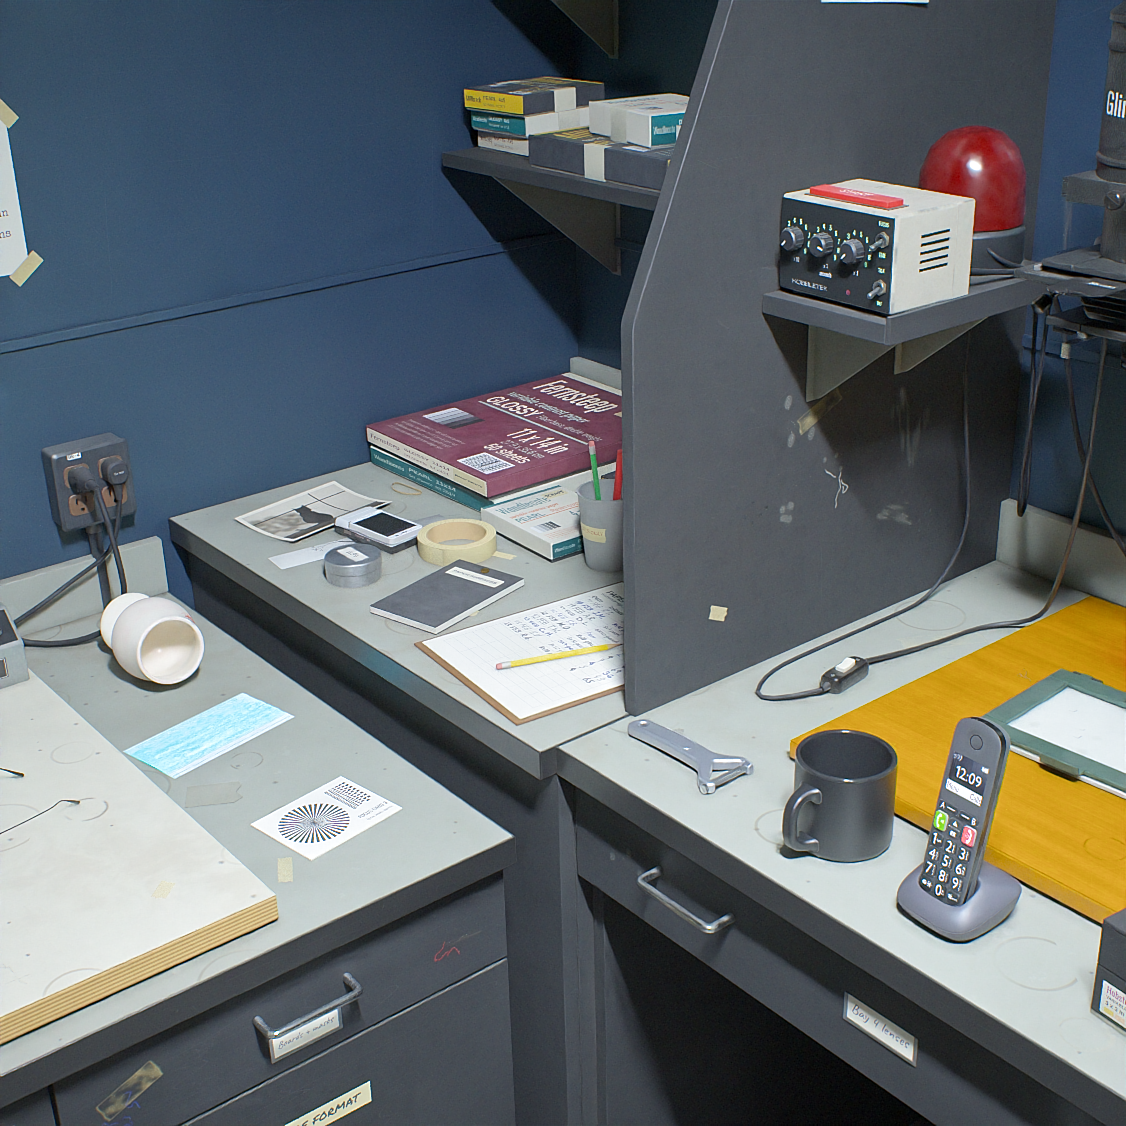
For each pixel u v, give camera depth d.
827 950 1.388
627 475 1.555
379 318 2.321
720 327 1.560
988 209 1.594
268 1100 1.563
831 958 1.387
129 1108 1.458
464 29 2.263
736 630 1.716
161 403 2.143
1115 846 1.378
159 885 1.515
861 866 1.403
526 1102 1.878
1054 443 1.899
